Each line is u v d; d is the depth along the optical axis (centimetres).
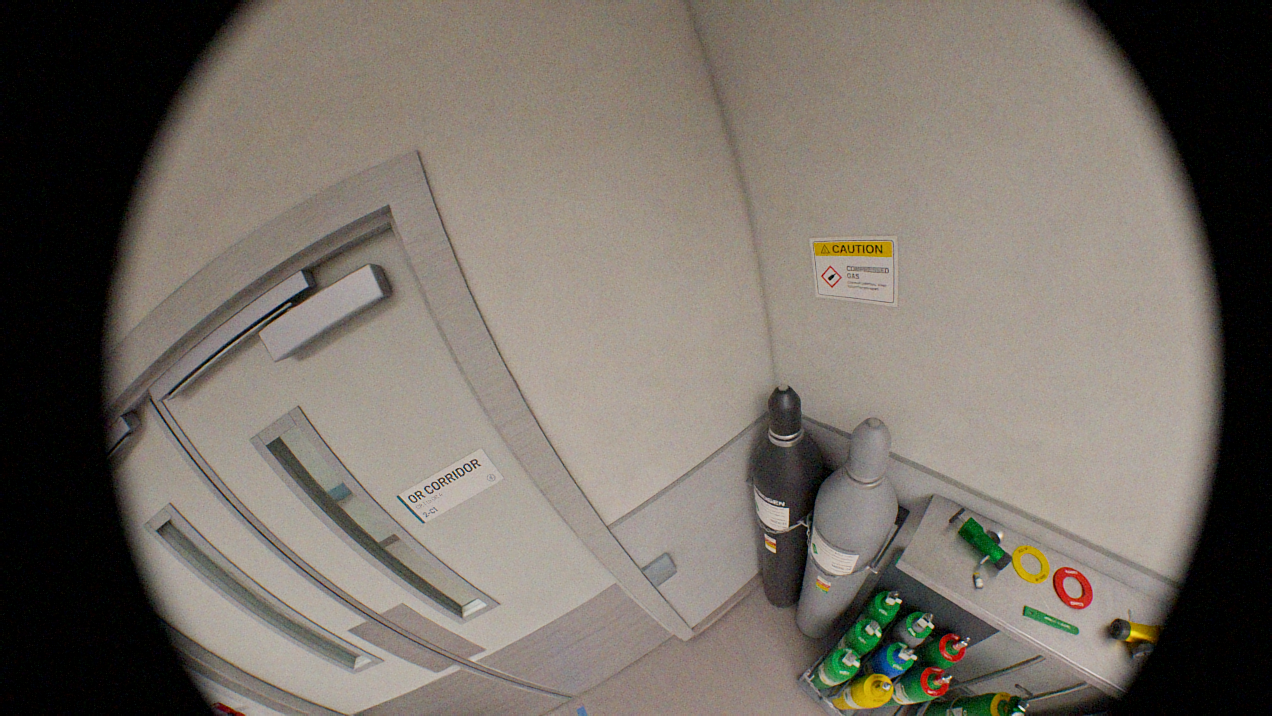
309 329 29.9
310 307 29.3
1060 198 17.5
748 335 82.6
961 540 42.8
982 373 38.4
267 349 25.7
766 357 89.7
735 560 120.5
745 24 39.0
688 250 64.8
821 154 46.7
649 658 119.9
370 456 43.6
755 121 53.6
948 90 22.7
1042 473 30.6
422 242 36.4
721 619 131.3
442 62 27.9
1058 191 17.3
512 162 40.8
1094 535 20.6
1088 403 21.6
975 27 14.1
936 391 48.5
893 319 51.7
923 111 27.5
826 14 27.8
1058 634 17.2
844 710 71.6
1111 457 18.4
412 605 52.8
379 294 35.9
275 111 15.6
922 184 34.5
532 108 39.0
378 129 27.0
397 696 51.4
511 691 79.5
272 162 18.5
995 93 17.7
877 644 68.2
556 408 58.2
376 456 44.3
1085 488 22.8
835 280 59.7
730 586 128.6
